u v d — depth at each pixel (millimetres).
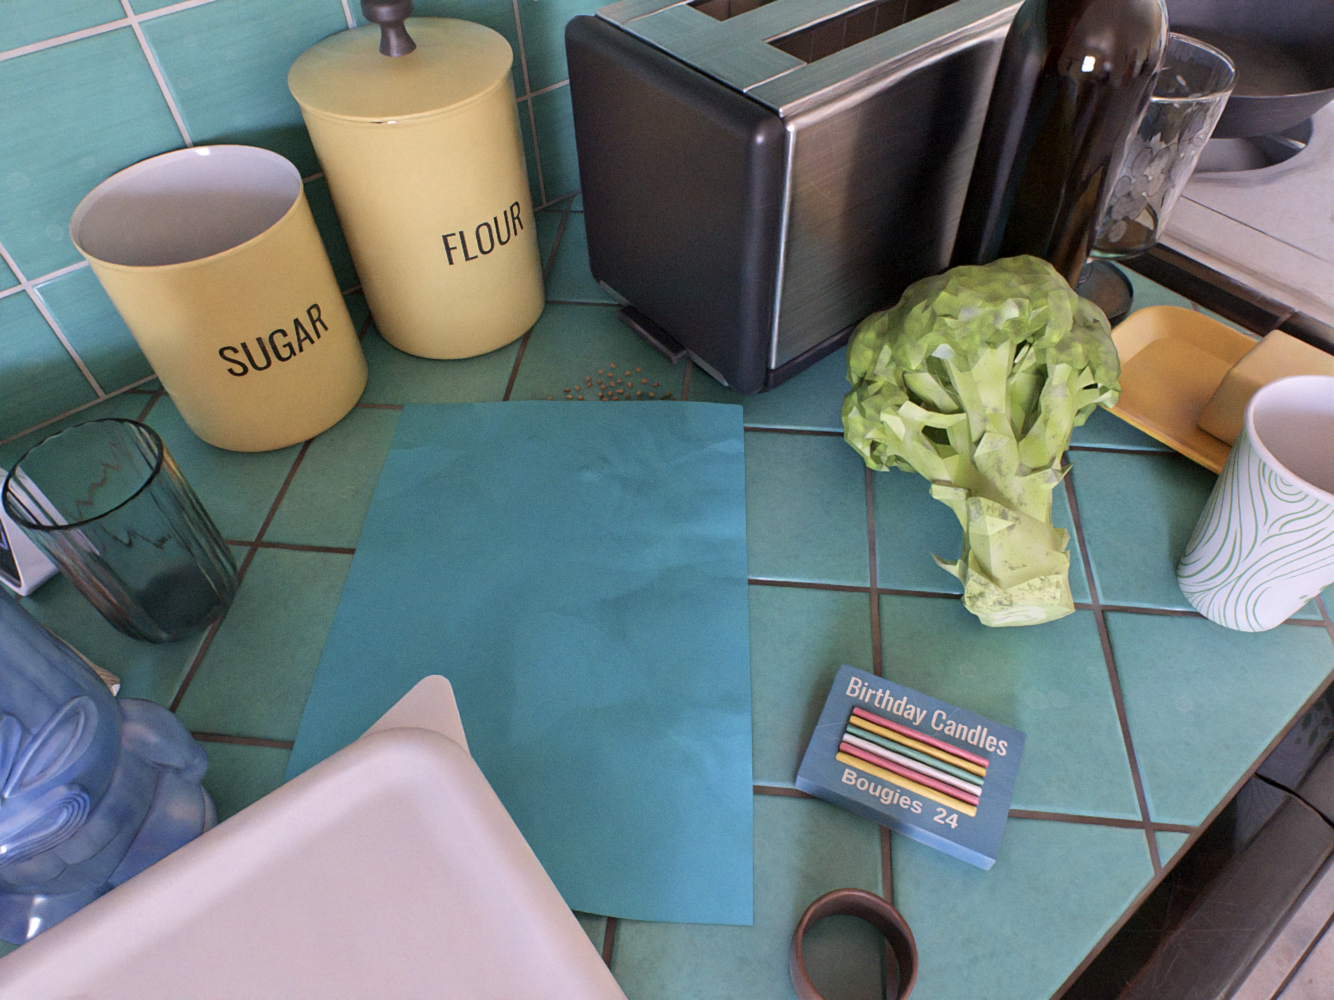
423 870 273
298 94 475
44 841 292
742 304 485
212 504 512
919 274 573
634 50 459
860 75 437
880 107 448
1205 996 338
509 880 268
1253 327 591
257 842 278
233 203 532
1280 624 447
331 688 434
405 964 257
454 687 433
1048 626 449
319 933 262
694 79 436
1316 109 693
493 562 480
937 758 389
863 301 549
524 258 565
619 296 590
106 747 307
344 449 537
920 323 406
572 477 515
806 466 521
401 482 518
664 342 557
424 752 295
